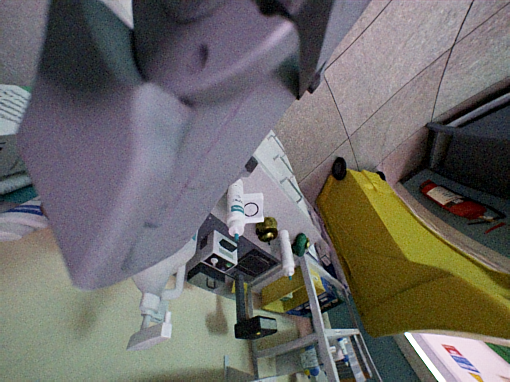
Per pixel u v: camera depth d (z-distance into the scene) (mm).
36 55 297
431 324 746
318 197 1921
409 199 1837
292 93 77
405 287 843
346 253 1391
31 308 389
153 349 496
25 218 349
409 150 1729
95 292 452
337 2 52
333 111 1378
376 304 997
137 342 237
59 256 437
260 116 70
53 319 396
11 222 344
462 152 1459
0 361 360
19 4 269
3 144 283
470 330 678
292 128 1440
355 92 1285
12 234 341
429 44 1129
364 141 1588
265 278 988
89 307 432
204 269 608
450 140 1538
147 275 310
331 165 1720
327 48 70
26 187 422
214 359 649
